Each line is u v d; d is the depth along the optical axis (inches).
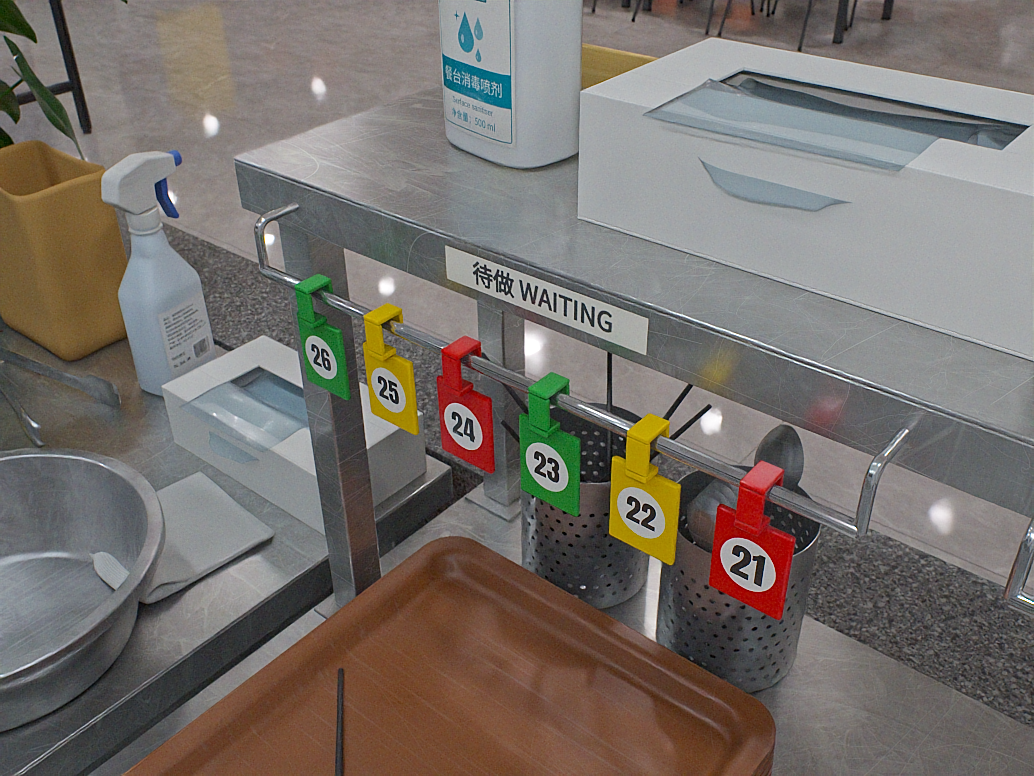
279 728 28.48
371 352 22.57
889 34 211.86
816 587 37.79
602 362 106.56
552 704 29.04
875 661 32.02
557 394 19.69
